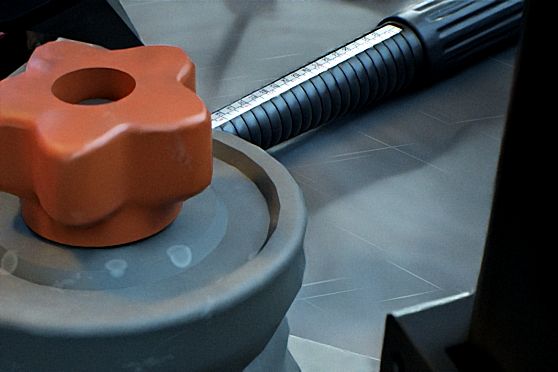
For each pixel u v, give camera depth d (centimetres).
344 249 50.7
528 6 16.6
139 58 33.7
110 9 43.2
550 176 17.0
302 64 61.1
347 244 50.9
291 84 54.8
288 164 55.1
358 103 56.4
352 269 49.8
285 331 35.7
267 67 61.0
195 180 32.3
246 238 33.8
